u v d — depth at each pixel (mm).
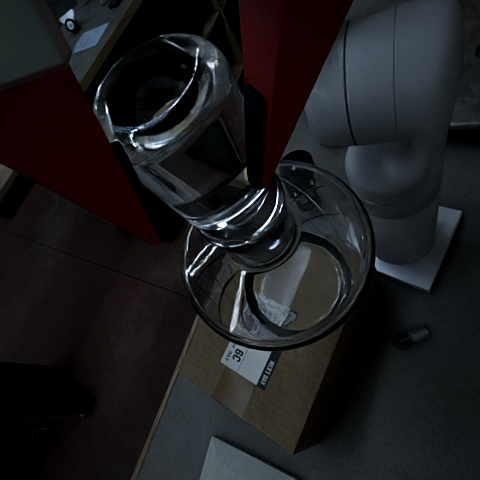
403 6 201
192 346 435
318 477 400
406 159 269
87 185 56
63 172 51
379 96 206
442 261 429
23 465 1757
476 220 442
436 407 377
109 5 1505
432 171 258
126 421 1581
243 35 63
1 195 1208
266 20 55
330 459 402
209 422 491
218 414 490
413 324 423
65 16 1589
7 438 1535
